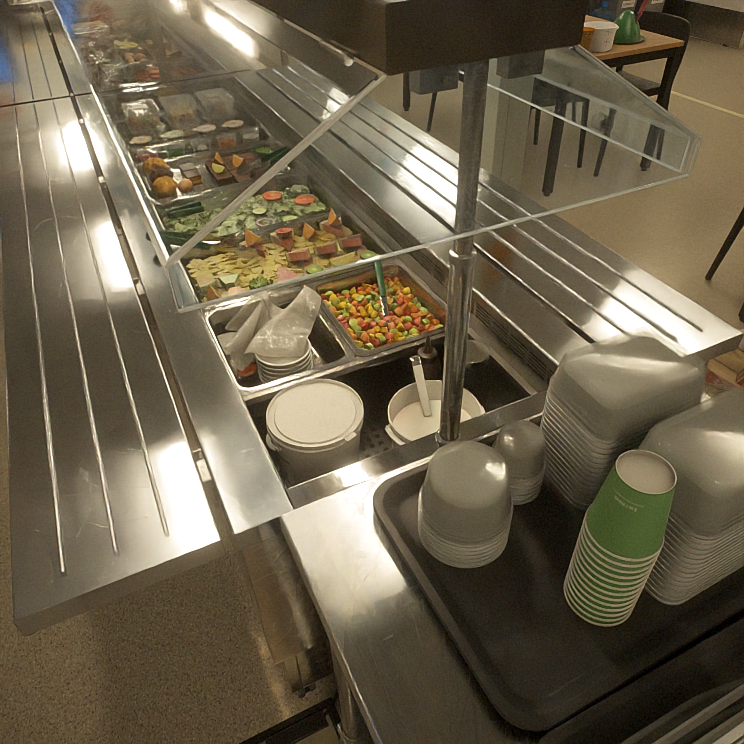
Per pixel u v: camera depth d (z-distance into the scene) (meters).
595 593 0.674
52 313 1.290
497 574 0.759
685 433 0.688
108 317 1.264
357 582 0.758
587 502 0.819
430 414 1.228
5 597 1.735
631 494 0.580
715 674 0.661
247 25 0.834
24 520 0.890
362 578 0.762
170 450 0.987
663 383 0.762
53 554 0.845
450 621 0.695
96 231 1.565
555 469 0.846
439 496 0.725
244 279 1.613
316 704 1.500
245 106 2.597
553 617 0.715
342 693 1.101
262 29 0.799
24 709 1.506
